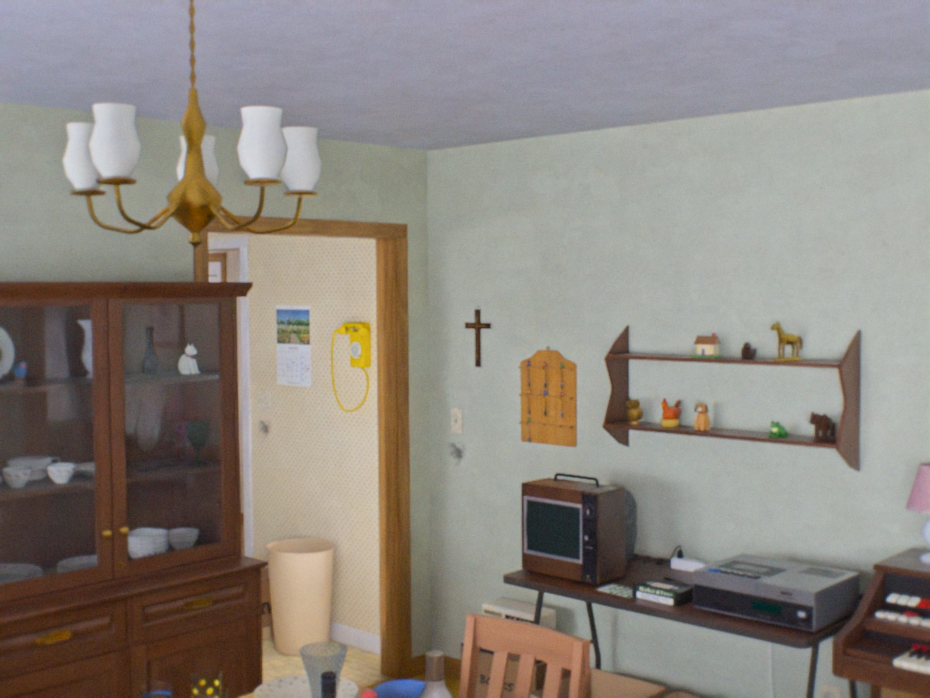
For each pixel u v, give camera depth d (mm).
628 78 3535
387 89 3701
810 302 4070
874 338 3916
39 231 3973
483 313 5137
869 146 3900
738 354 4274
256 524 6351
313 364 5960
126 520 3860
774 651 4220
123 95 3771
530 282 4944
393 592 5303
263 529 6309
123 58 3174
